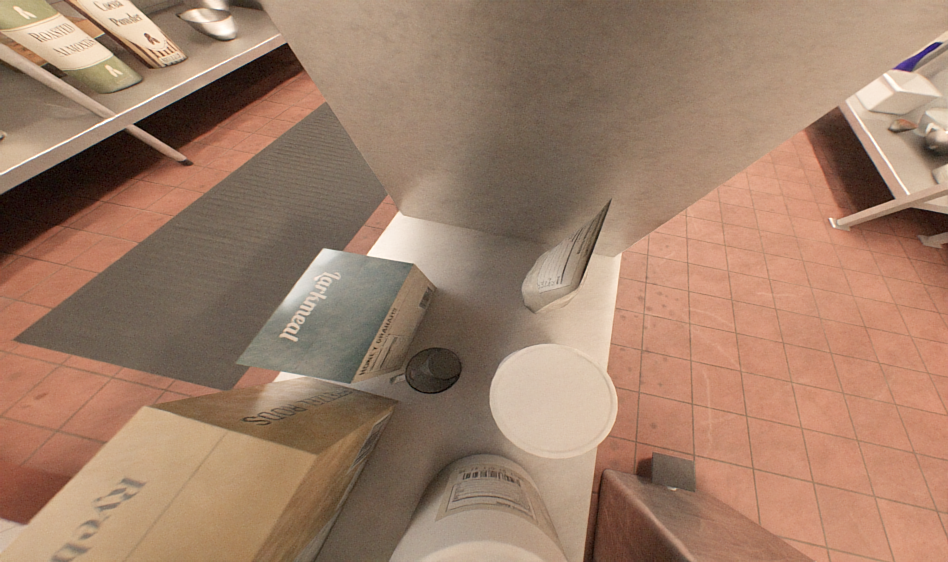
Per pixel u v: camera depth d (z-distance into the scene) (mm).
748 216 1016
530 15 216
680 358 721
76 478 220
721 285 849
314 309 352
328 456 262
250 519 214
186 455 232
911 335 803
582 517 400
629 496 477
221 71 943
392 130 380
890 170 915
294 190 926
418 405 460
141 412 245
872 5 173
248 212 865
